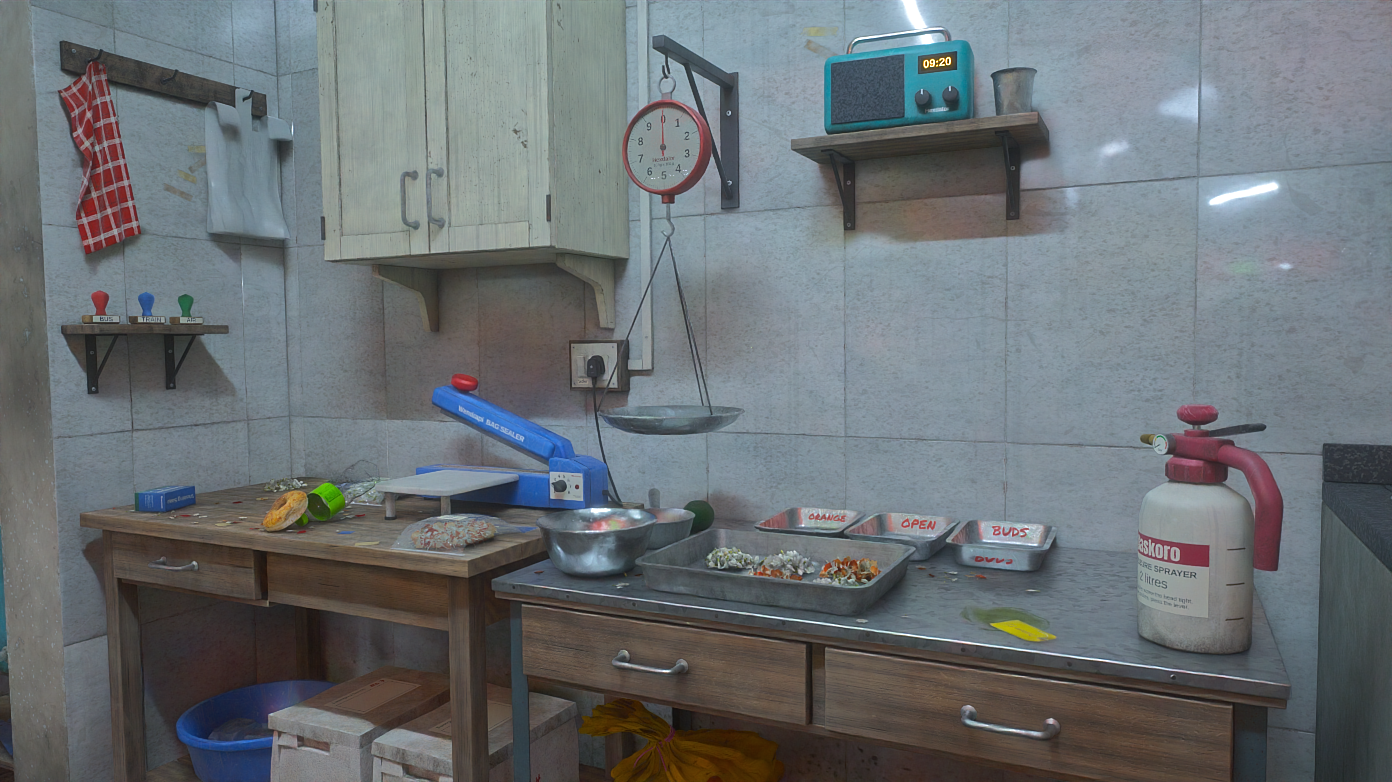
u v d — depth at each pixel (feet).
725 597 4.351
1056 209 5.334
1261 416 4.940
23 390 6.606
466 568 4.970
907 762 5.905
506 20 5.834
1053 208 5.340
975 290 5.559
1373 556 3.648
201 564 6.053
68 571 6.584
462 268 7.282
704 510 5.912
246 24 7.793
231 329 7.709
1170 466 3.704
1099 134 5.213
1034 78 5.348
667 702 4.465
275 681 7.559
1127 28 5.121
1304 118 4.783
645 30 6.396
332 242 6.580
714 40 6.222
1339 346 4.770
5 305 6.647
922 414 5.741
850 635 3.960
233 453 7.742
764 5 6.051
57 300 6.492
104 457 6.797
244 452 7.835
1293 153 4.812
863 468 5.926
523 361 7.069
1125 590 4.469
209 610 7.568
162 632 7.213
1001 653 3.684
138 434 7.021
